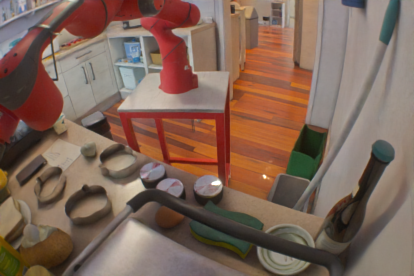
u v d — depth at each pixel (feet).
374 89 1.549
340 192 2.102
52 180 1.597
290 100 8.340
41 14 5.944
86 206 1.400
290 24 22.089
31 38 0.831
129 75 8.192
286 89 9.086
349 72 3.729
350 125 1.459
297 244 0.825
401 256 0.426
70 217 1.313
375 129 1.344
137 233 0.870
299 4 9.252
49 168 1.607
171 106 2.996
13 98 0.762
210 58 7.075
